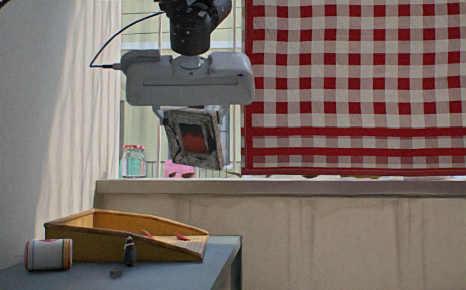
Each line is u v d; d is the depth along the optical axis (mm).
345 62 1214
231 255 1069
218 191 1379
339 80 1213
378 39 1208
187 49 699
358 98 1206
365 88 1206
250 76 747
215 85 758
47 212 1110
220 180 1381
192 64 745
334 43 1219
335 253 1397
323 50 1221
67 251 870
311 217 1408
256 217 1417
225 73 733
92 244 957
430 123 1190
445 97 1192
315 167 1201
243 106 1218
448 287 1373
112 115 1546
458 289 1371
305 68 1223
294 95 1220
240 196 1424
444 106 1191
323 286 1394
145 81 741
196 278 812
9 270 875
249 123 1212
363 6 1215
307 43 1226
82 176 1308
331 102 1210
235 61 748
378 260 1389
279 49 1226
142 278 811
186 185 1385
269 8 1231
